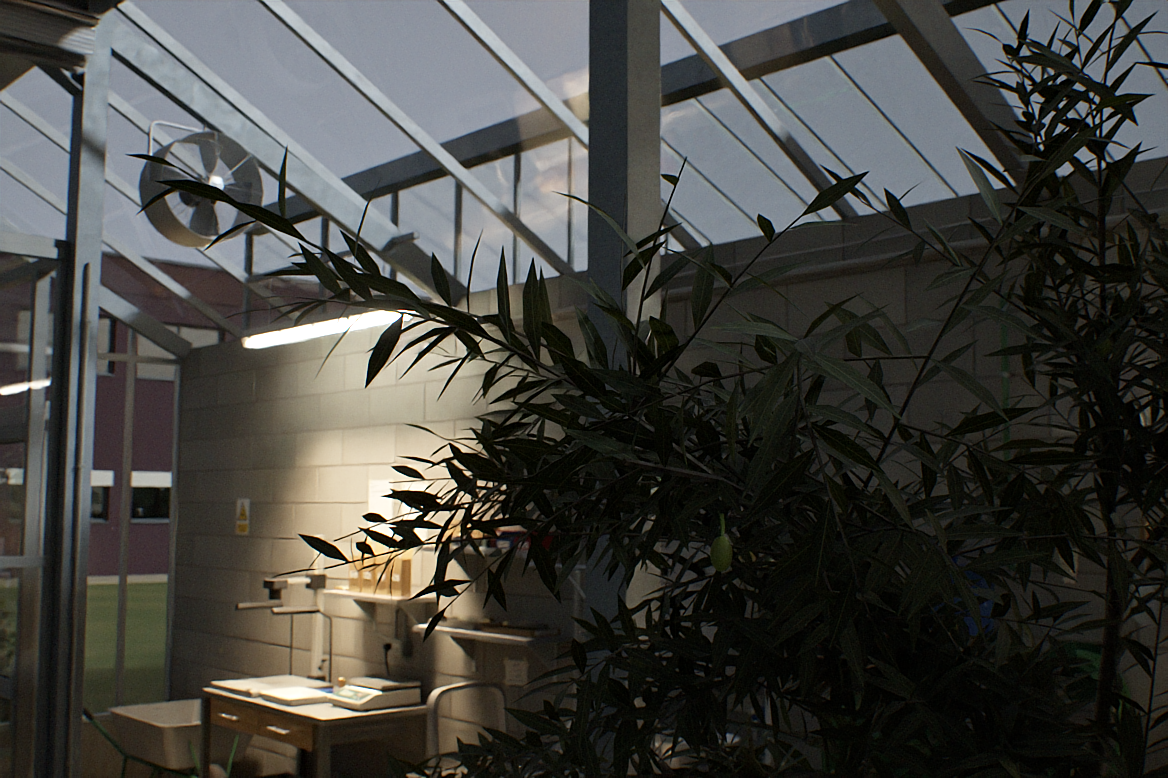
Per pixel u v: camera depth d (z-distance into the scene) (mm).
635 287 2542
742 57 5394
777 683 1035
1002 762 772
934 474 869
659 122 2623
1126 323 1023
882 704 1165
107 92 4897
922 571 725
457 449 952
